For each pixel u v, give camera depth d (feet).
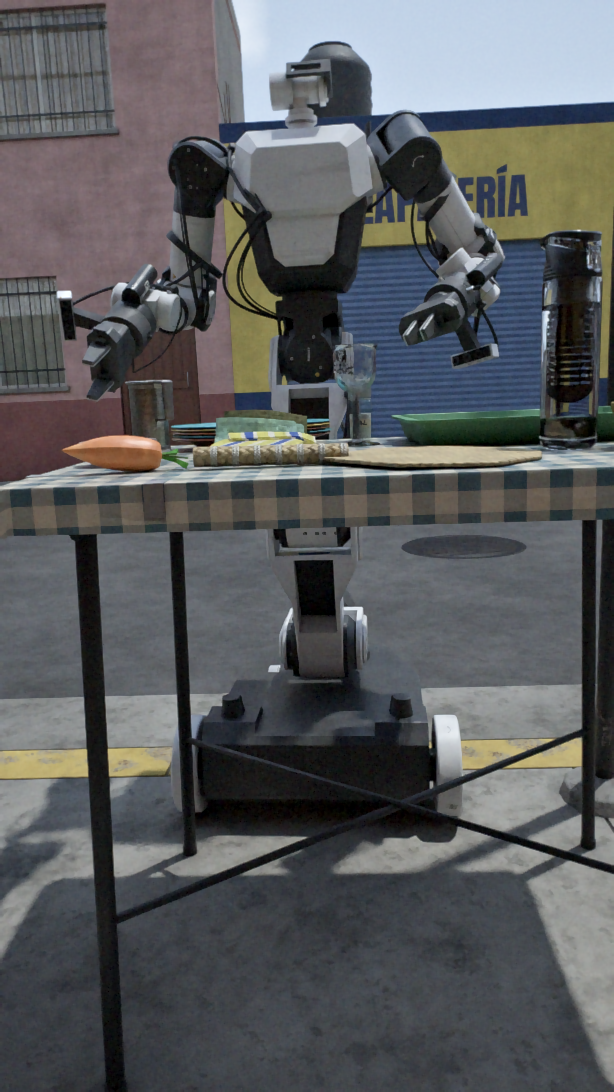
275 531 5.197
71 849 4.958
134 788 5.704
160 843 4.983
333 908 4.287
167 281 5.550
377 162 4.980
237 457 2.898
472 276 4.660
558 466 2.537
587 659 4.463
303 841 3.535
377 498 2.499
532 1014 3.510
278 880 4.554
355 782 4.994
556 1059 3.271
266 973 3.825
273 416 3.786
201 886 3.260
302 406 5.279
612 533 4.911
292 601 5.362
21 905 4.423
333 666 5.671
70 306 4.549
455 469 2.576
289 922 4.188
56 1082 3.260
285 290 5.187
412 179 5.021
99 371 4.435
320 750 4.973
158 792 5.631
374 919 4.184
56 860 4.845
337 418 5.102
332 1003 3.621
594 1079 3.170
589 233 2.924
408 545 14.174
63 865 4.790
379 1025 3.484
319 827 5.091
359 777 4.985
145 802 5.499
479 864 4.627
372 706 5.616
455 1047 3.351
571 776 5.383
